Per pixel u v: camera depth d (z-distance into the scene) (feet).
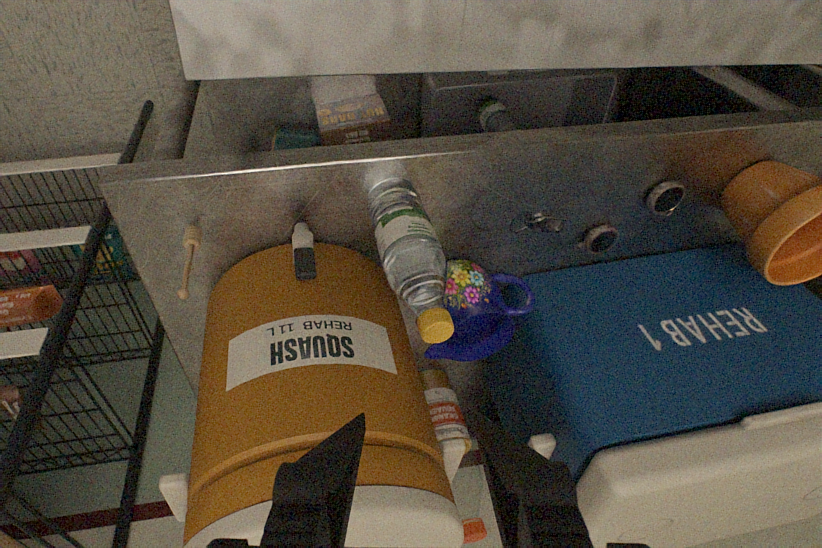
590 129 1.969
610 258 2.412
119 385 3.385
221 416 1.492
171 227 1.854
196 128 4.281
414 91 3.621
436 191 1.951
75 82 3.851
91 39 3.665
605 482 1.641
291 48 1.462
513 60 1.605
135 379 3.422
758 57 1.750
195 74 1.466
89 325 3.787
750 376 1.876
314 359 1.535
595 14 1.546
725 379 1.871
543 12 1.515
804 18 1.673
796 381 1.850
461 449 1.662
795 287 2.223
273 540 0.536
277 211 1.887
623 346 2.013
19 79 3.765
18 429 1.855
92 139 4.186
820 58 1.796
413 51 1.530
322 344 1.585
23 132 4.044
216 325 1.826
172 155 2.021
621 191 2.119
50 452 3.021
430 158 1.841
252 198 1.828
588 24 1.564
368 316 1.768
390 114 3.714
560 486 0.559
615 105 4.842
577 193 2.084
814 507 2.231
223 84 3.350
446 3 1.449
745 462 1.639
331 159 1.793
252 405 1.451
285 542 0.532
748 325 2.067
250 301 1.772
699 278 2.294
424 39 1.511
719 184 2.191
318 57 1.494
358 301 1.798
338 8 1.409
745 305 2.153
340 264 1.915
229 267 2.037
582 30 1.575
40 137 4.097
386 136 3.347
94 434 3.112
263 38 1.430
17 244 2.677
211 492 1.339
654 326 2.086
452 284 2.026
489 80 3.266
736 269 2.329
